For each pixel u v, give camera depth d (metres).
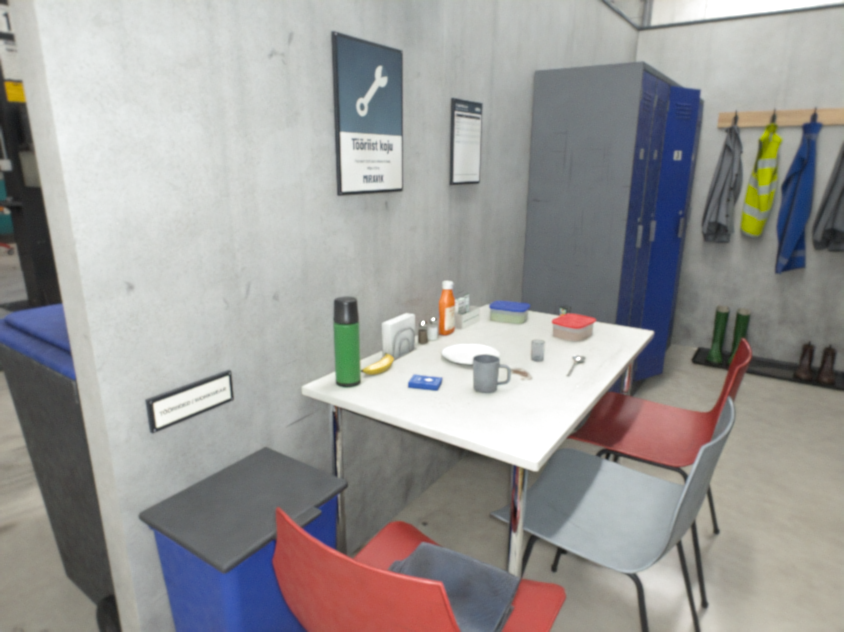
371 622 0.856
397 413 1.453
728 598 1.793
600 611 1.737
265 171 1.394
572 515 1.485
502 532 2.104
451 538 2.069
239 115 1.305
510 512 1.360
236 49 1.270
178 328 1.261
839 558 1.979
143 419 1.224
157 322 1.215
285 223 1.477
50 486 1.679
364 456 1.954
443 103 2.015
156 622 1.338
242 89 1.300
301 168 1.493
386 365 1.727
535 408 1.489
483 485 2.409
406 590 0.789
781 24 3.492
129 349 1.172
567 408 1.490
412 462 2.242
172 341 1.253
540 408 1.489
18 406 1.650
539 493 1.581
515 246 2.750
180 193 1.212
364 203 1.734
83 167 1.040
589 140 2.537
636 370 3.282
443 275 2.210
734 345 3.908
